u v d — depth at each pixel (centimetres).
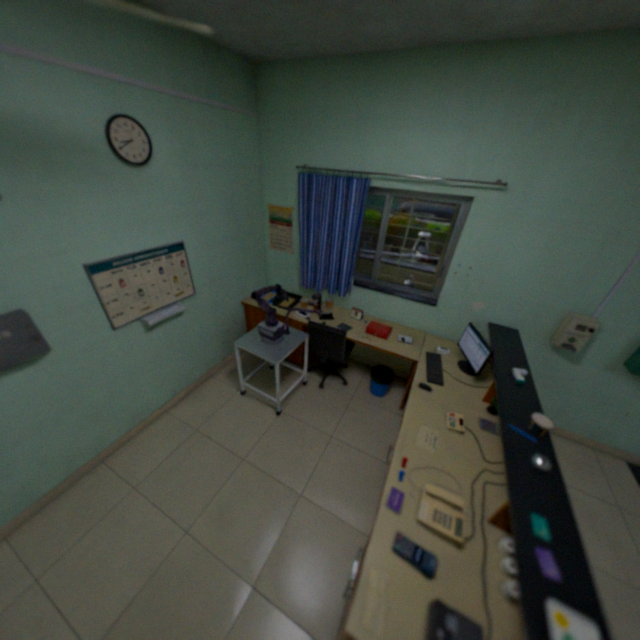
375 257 284.6
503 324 244.5
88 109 148.9
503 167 194.0
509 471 123.7
